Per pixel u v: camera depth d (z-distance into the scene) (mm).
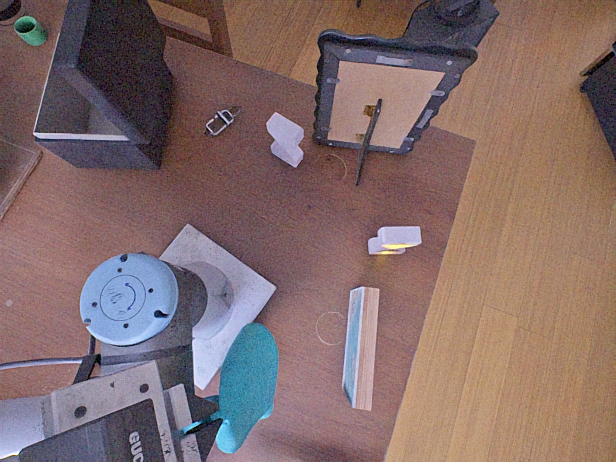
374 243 502
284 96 599
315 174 561
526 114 1440
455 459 1112
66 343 493
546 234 1306
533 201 1340
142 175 560
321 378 481
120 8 392
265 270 520
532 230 1310
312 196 551
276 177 559
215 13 603
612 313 1231
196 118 588
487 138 1411
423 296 510
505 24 1560
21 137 578
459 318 1226
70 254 527
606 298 1244
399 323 500
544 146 1401
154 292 297
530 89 1471
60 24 639
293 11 1579
